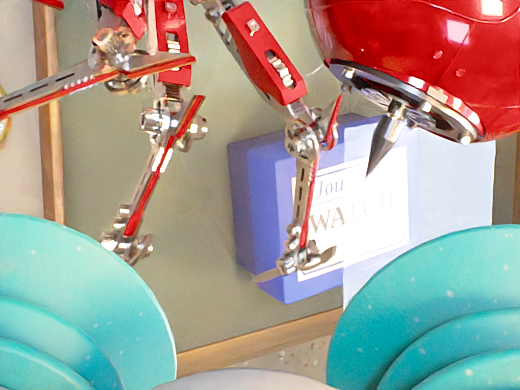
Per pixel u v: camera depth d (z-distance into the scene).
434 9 0.252
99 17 0.236
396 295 0.095
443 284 0.094
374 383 0.098
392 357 0.096
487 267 0.093
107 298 0.095
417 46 0.256
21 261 0.093
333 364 0.101
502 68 0.259
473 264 0.093
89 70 0.226
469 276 0.093
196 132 0.240
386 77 0.265
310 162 0.269
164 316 0.099
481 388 0.085
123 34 0.228
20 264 0.093
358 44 0.264
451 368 0.085
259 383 0.080
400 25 0.255
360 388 0.100
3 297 0.090
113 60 0.220
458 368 0.085
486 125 0.274
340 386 0.101
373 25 0.258
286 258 0.301
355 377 0.100
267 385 0.080
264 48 0.268
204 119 0.242
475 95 0.264
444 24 0.253
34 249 0.093
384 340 0.097
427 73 0.260
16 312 0.089
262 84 0.270
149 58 0.219
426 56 0.257
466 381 0.085
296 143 0.264
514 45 0.256
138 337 0.098
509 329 0.089
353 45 0.265
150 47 0.251
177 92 0.244
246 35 0.268
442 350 0.090
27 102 0.230
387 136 0.282
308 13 0.279
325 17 0.269
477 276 0.093
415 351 0.091
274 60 0.269
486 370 0.084
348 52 0.268
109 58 0.220
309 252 0.304
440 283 0.094
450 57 0.256
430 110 0.277
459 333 0.090
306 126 0.264
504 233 0.093
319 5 0.270
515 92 0.266
